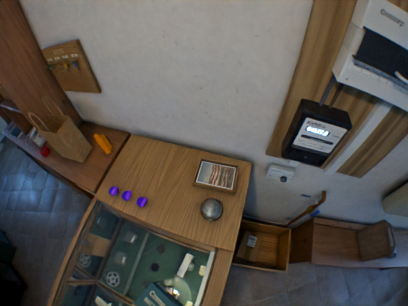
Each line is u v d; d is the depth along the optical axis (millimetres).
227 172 700
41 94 632
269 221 1371
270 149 649
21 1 329
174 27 400
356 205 806
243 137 671
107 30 439
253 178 892
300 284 1108
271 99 497
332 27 270
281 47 367
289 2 278
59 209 1482
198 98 583
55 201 1533
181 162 755
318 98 418
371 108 366
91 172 749
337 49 301
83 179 725
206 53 442
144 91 625
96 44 490
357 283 1011
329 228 969
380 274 996
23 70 492
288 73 414
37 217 1393
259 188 961
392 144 412
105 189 677
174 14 370
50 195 1571
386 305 792
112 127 920
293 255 1165
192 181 702
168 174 721
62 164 776
